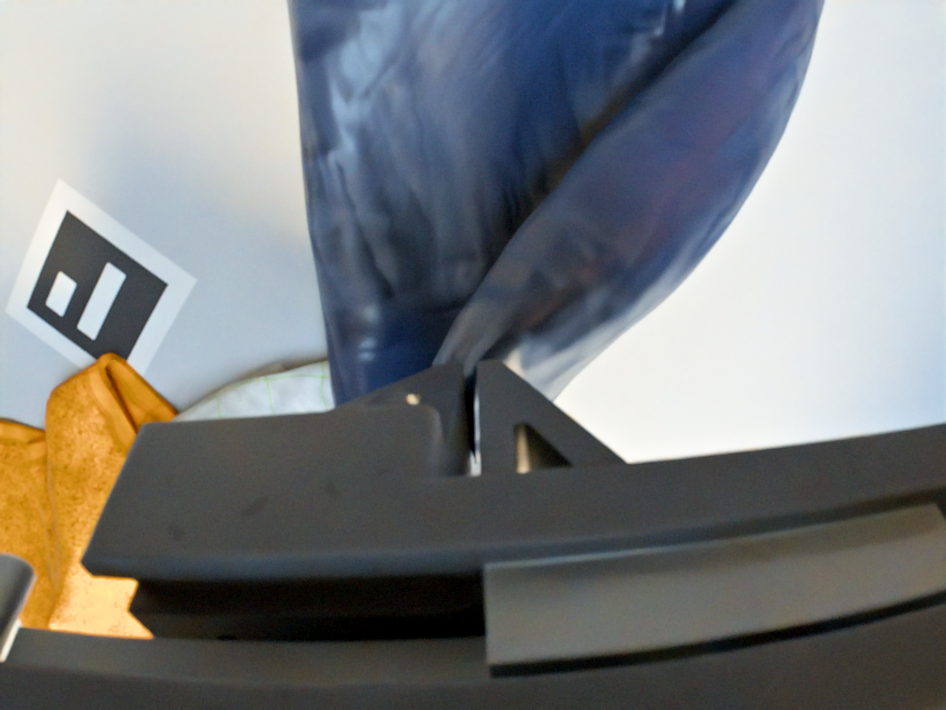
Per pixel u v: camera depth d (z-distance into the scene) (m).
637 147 0.131
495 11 0.166
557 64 0.188
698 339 0.239
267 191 0.210
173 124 0.198
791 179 0.212
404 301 0.202
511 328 0.105
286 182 0.209
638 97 0.144
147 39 0.184
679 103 0.137
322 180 0.181
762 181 0.212
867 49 0.190
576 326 0.116
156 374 0.240
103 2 0.177
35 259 0.216
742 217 0.218
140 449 0.053
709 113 0.138
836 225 0.219
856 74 0.194
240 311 0.229
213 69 0.190
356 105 0.170
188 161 0.204
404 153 0.184
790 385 0.250
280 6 0.183
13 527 0.254
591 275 0.117
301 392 0.226
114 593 0.243
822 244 0.223
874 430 0.262
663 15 0.184
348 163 0.178
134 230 0.214
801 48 0.154
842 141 0.205
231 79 0.192
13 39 0.179
